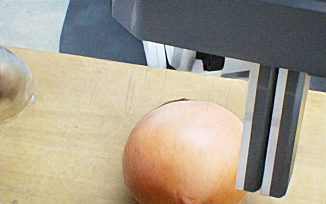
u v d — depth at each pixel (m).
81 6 1.573
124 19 0.330
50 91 0.623
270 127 0.349
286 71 0.327
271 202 0.581
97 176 0.590
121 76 0.629
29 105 0.617
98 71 0.631
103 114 0.613
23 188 0.586
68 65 0.633
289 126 0.338
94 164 0.595
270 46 0.312
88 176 0.590
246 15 0.309
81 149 0.600
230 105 0.617
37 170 0.592
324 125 0.609
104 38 1.539
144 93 0.622
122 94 0.621
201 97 0.620
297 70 0.313
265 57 0.314
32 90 0.538
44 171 0.592
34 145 0.602
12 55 0.508
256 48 0.313
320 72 0.311
